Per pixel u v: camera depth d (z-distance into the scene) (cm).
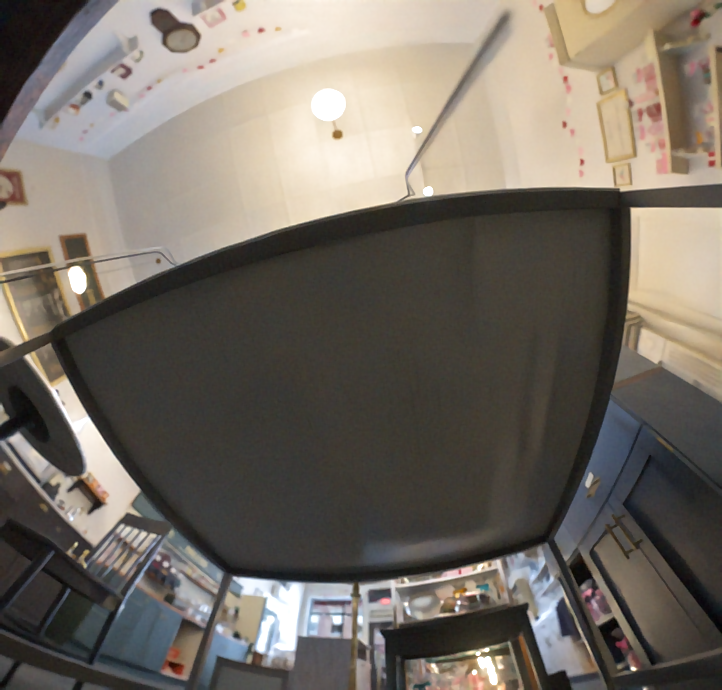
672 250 110.6
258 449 60.6
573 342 50.3
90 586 44.6
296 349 50.6
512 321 48.6
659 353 124.8
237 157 268.1
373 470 62.8
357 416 56.4
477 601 101.5
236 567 92.1
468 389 54.1
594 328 49.0
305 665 89.0
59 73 95.6
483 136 259.6
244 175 276.9
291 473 63.6
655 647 28.3
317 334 49.5
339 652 96.5
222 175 274.8
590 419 57.1
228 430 58.6
